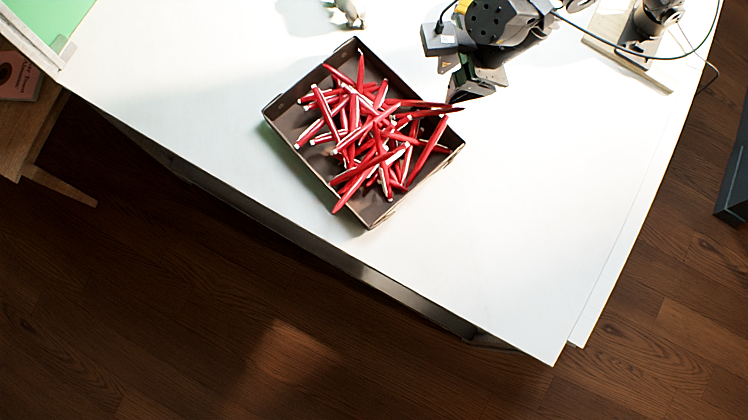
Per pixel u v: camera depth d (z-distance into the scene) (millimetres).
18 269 1791
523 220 949
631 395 1697
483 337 1349
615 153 971
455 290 927
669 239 1796
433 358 1731
